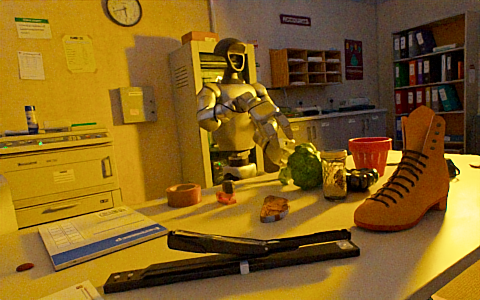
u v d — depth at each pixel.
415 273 0.454
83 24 2.555
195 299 0.437
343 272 0.473
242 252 0.500
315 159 0.941
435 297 1.169
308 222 0.693
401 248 0.533
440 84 4.031
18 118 2.357
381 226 0.593
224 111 1.063
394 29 4.471
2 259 0.639
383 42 4.639
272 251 0.507
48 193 1.898
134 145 2.838
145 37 2.834
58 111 2.495
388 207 0.604
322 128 3.339
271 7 3.594
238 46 1.290
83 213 2.011
